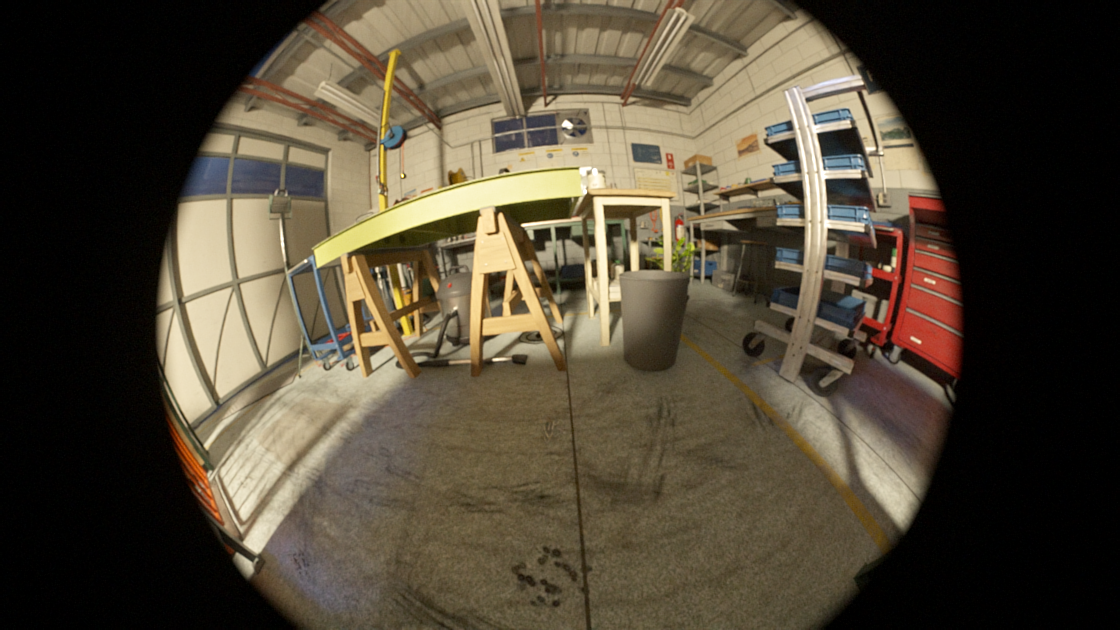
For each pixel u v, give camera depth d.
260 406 0.520
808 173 0.311
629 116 2.194
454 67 1.190
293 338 1.367
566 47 1.139
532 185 0.681
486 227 0.692
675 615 0.115
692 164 2.206
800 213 0.428
